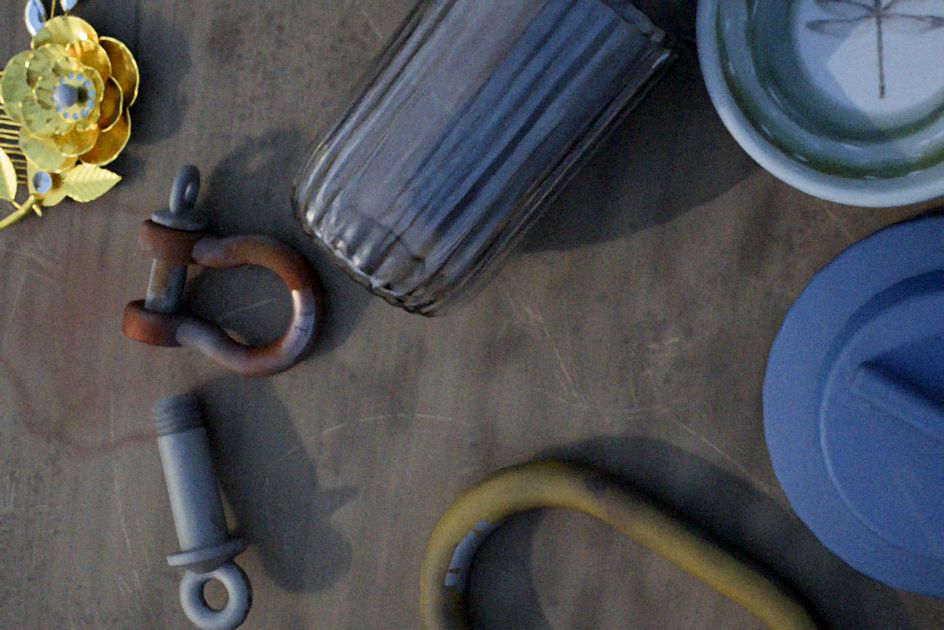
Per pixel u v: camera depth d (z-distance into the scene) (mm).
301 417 491
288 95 480
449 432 477
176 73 490
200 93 488
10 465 526
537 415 468
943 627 439
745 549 454
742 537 454
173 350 502
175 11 488
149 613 517
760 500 451
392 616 490
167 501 509
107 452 514
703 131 443
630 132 449
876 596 444
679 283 450
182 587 493
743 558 444
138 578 516
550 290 462
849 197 410
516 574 476
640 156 449
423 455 480
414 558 485
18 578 531
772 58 424
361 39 470
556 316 462
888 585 442
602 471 456
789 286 441
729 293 446
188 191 485
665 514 448
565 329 462
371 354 482
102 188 497
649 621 465
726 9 419
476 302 469
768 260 442
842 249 435
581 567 469
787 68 424
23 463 525
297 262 475
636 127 449
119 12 494
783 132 422
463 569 470
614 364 459
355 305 481
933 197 404
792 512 448
